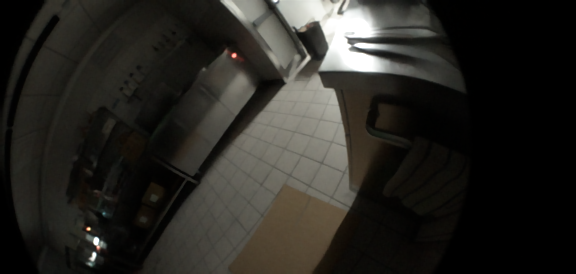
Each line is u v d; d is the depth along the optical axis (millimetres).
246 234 1035
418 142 88
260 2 1307
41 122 663
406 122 123
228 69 1712
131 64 1571
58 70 660
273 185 1155
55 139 1019
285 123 1461
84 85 1212
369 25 151
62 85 903
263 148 1486
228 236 1129
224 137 2169
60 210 1083
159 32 1626
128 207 1929
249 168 1461
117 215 1556
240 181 1442
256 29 1395
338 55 185
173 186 1849
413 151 96
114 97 1567
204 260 1101
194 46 1996
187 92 1531
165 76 1916
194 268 1099
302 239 734
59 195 1096
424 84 54
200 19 1516
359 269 369
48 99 688
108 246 1787
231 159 1751
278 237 851
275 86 2007
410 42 57
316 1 1847
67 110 1107
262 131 1648
